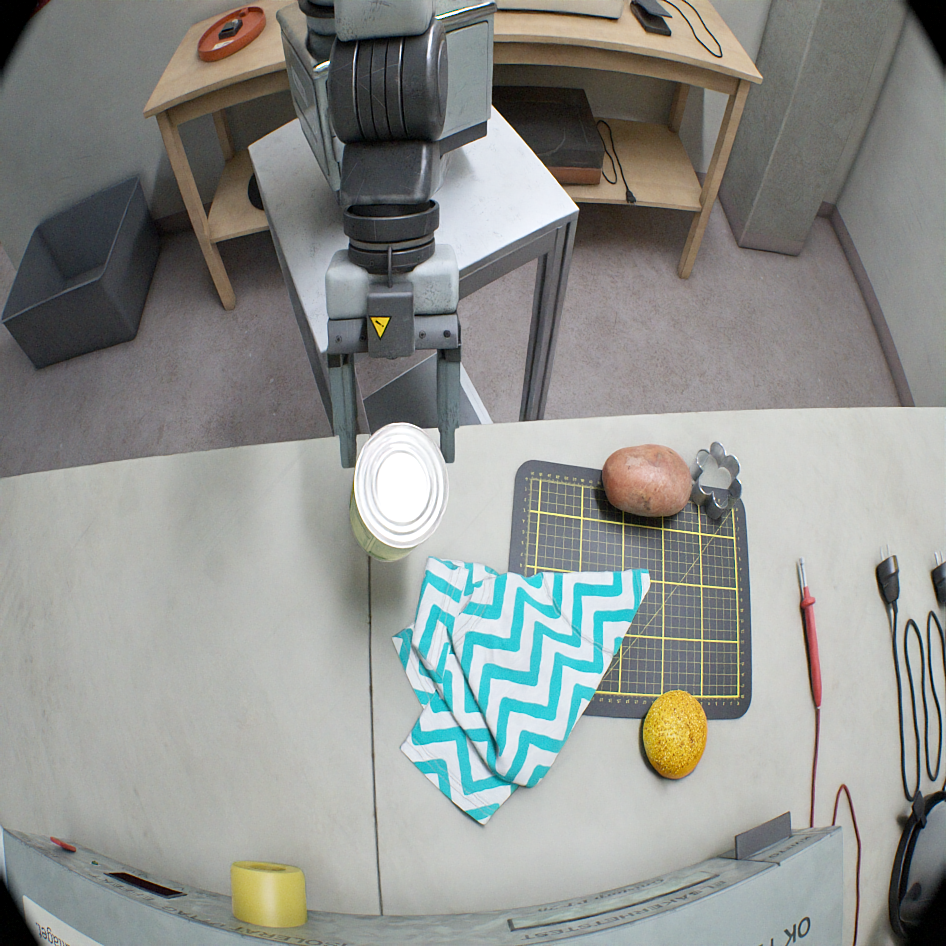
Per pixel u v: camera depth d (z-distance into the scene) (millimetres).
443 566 565
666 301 1874
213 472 610
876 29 1060
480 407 1534
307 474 611
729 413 648
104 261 1972
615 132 1784
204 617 546
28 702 481
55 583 547
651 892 391
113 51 1270
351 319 363
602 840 472
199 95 1145
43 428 1672
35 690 489
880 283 1821
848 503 604
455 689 517
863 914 398
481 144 803
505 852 470
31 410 1706
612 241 1974
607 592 559
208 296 1877
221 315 1839
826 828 356
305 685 526
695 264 1953
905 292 1640
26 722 471
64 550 565
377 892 453
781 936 306
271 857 457
